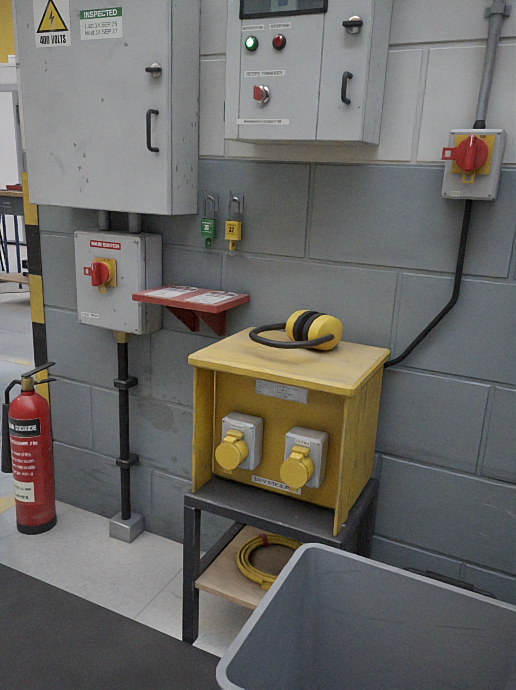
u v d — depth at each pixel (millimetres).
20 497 1756
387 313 1327
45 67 1412
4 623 1429
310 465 1161
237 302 1411
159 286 1563
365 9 1061
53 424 1895
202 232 1446
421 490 1391
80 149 1424
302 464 1143
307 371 1132
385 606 897
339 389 1071
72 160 1443
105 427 1797
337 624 941
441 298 1267
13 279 4672
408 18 1169
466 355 1272
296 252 1388
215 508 1265
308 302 1405
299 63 1135
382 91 1203
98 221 1557
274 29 1141
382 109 1225
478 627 839
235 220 1438
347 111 1116
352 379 1097
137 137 1346
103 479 1853
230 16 1173
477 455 1313
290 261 1402
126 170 1380
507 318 1218
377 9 1087
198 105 1401
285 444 1198
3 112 7826
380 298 1326
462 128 1172
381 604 900
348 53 1091
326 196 1325
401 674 908
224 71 1362
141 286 1494
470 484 1335
